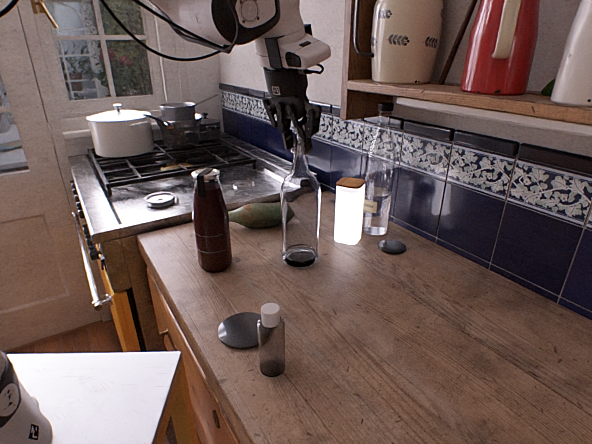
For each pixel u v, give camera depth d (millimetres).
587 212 659
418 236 1002
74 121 1626
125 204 1174
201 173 765
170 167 1494
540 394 544
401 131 978
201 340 649
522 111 570
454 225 906
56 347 1844
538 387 555
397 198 1045
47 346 1849
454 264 873
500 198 791
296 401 537
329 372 585
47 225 1717
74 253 1824
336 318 701
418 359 608
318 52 596
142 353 668
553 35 646
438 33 762
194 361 718
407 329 673
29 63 1470
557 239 712
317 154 1322
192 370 751
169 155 1538
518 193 756
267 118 1567
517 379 569
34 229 1703
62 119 1598
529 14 572
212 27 530
